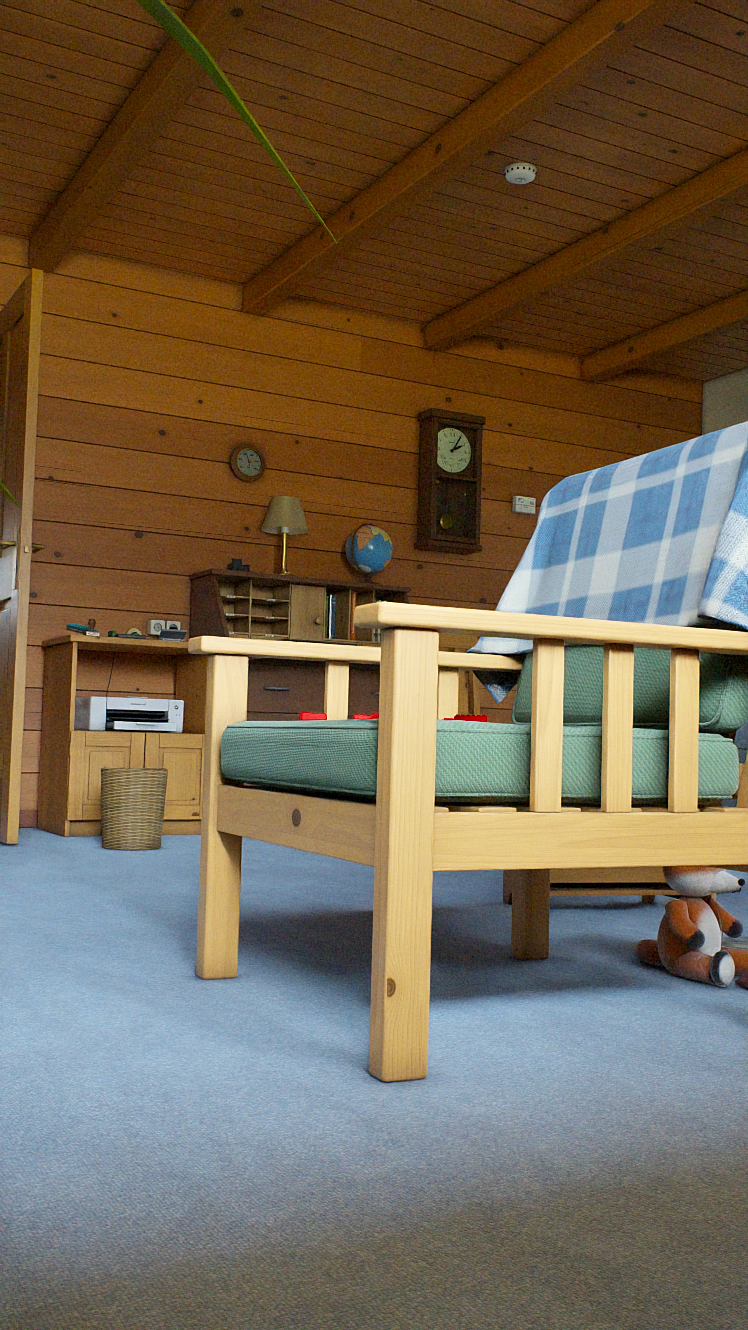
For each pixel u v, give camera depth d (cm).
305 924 266.6
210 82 391.6
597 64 352.8
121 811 423.0
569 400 651.3
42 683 516.9
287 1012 180.9
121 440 536.7
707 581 177.0
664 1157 122.0
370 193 458.1
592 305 578.2
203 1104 134.8
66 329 527.3
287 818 177.5
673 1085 148.0
